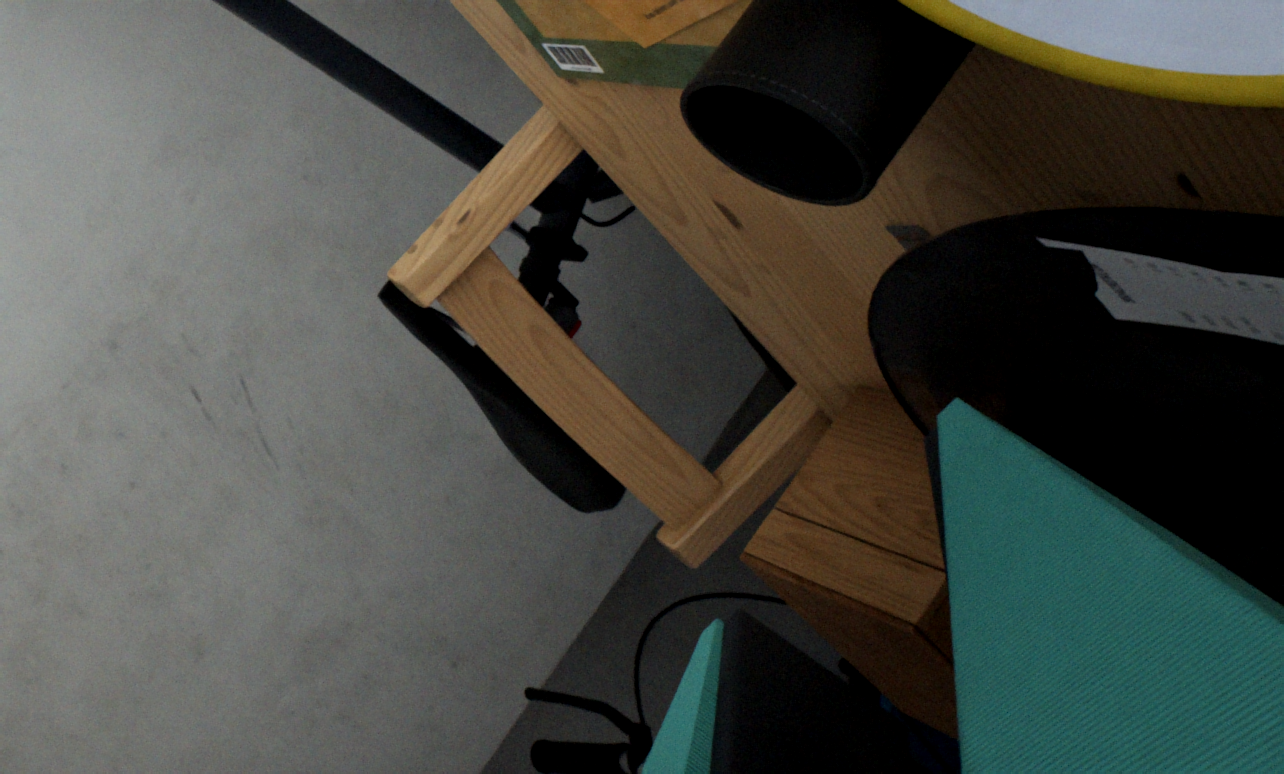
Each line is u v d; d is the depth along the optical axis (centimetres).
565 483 107.6
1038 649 5.3
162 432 137.1
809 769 8.0
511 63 84.9
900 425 84.5
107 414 134.3
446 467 152.5
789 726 8.2
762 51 49.8
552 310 107.3
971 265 54.9
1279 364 51.7
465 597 156.5
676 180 82.6
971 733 5.3
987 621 5.8
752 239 82.2
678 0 64.6
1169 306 50.2
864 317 80.6
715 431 168.8
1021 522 6.2
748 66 49.8
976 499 6.8
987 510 6.6
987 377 63.7
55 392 131.7
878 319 64.6
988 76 54.8
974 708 5.4
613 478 101.3
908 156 63.4
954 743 222.4
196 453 139.1
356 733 153.1
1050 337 57.9
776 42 49.7
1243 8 39.9
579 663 197.2
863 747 8.4
